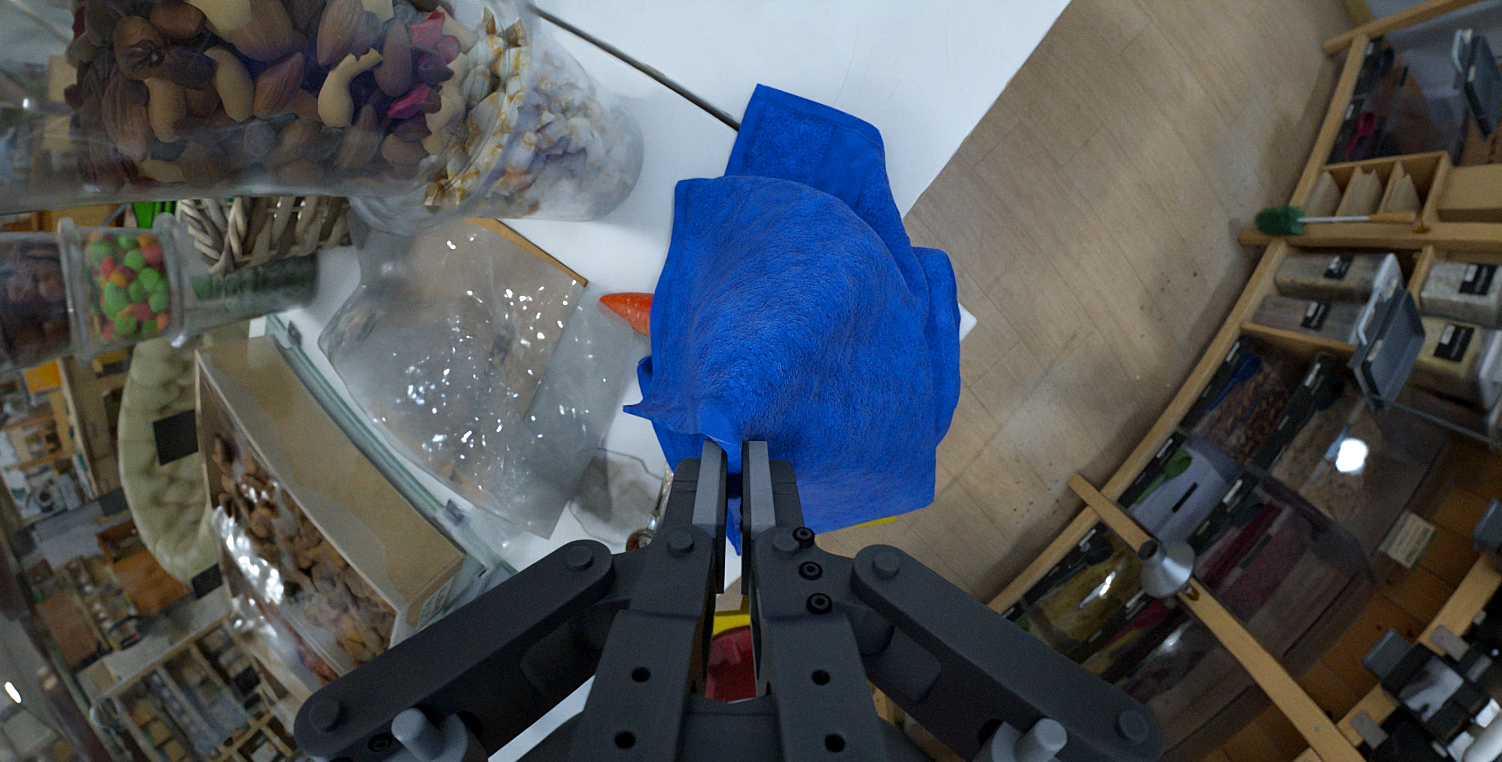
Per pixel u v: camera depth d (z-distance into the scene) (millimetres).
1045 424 1027
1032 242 926
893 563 71
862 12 206
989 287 975
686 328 221
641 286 272
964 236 957
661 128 244
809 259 162
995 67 201
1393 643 160
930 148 221
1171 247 844
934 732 60
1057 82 809
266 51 50
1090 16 737
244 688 485
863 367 175
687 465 111
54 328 103
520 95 144
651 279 269
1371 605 345
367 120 88
